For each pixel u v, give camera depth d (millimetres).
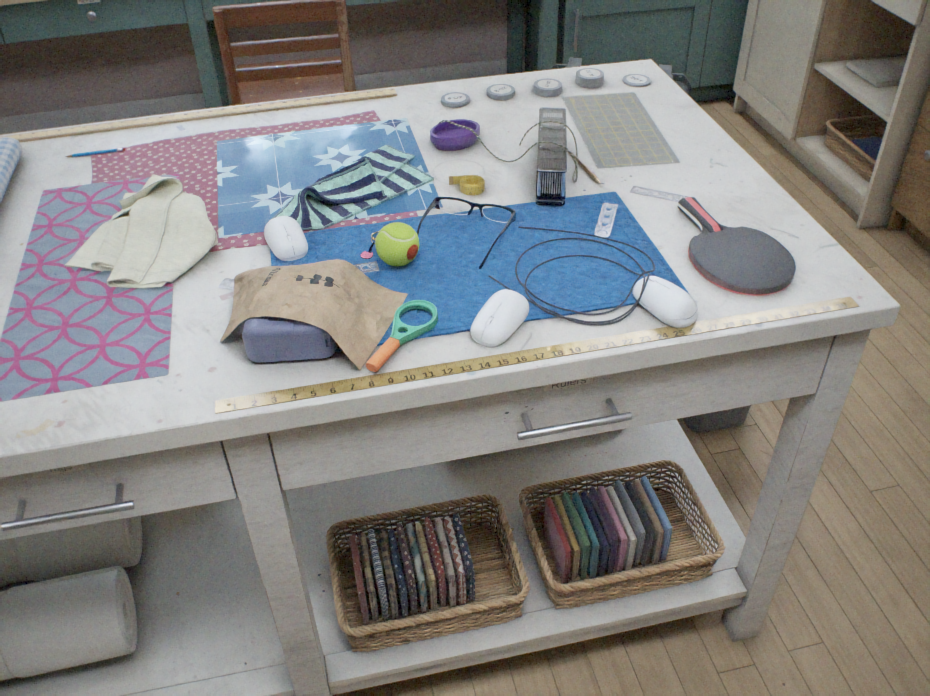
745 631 1818
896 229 3041
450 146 1627
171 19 3089
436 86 1866
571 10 3403
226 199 1517
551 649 1833
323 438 1190
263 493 1230
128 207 1436
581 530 1692
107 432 1087
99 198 1531
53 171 1615
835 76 3049
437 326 1229
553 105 1783
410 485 1954
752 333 1218
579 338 1210
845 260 1342
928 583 1932
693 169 1569
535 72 1914
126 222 1408
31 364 1189
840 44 3117
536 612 1698
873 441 2270
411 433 1222
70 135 1728
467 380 1153
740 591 1723
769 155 3474
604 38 3516
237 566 1794
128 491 1171
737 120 3718
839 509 2100
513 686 1771
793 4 3187
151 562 1804
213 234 1376
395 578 1710
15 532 1173
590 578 1737
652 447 2028
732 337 1214
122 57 3663
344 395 1131
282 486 1231
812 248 1369
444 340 1212
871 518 2077
